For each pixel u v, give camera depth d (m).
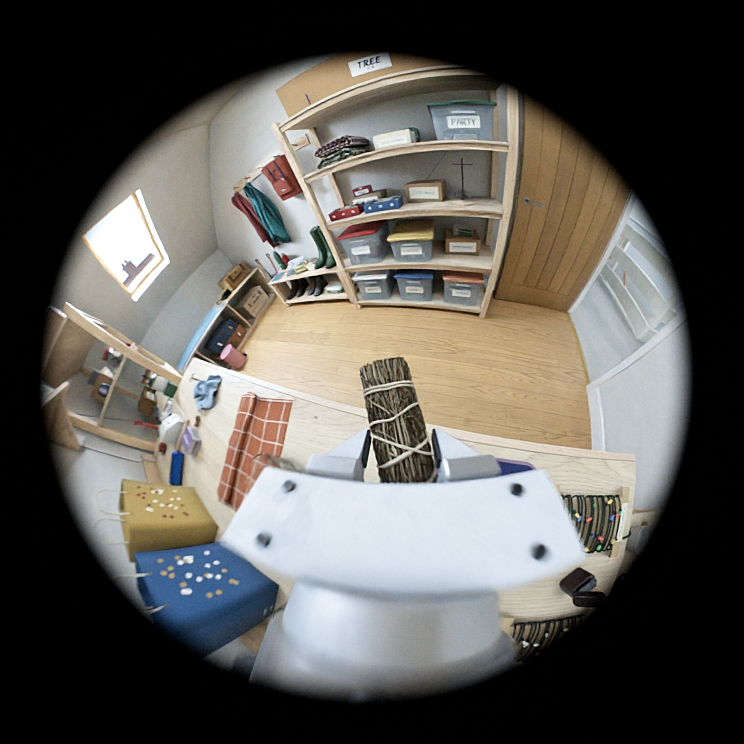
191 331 1.792
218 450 0.374
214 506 0.301
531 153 0.286
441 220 1.061
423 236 0.931
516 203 0.618
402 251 1.084
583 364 0.863
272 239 1.456
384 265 1.214
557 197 0.415
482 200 0.698
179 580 0.086
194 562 0.141
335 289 1.788
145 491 0.190
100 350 0.594
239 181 0.895
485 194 0.733
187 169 0.505
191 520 0.231
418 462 0.092
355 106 0.347
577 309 1.050
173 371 0.859
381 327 1.581
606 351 0.794
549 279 0.932
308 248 1.673
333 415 0.330
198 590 0.093
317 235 1.370
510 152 0.281
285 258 1.731
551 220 0.563
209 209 1.129
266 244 1.684
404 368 0.116
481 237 1.050
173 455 0.370
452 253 1.074
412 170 0.762
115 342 0.323
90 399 0.327
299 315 2.047
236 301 2.359
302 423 0.341
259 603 0.140
